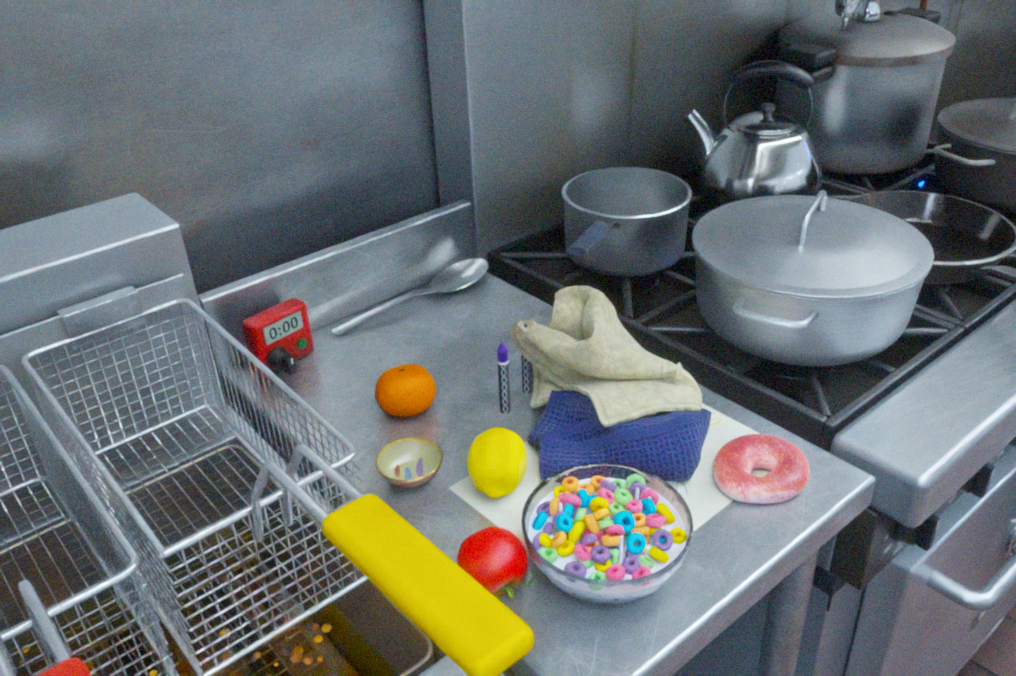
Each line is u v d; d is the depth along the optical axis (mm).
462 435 987
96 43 996
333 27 1174
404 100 1289
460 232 1290
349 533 502
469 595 456
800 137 1400
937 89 1526
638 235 1231
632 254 1247
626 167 1366
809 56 1434
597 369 949
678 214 1245
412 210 1376
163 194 1111
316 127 1213
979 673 1764
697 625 759
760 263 1022
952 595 1090
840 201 1174
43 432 760
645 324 1179
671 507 816
